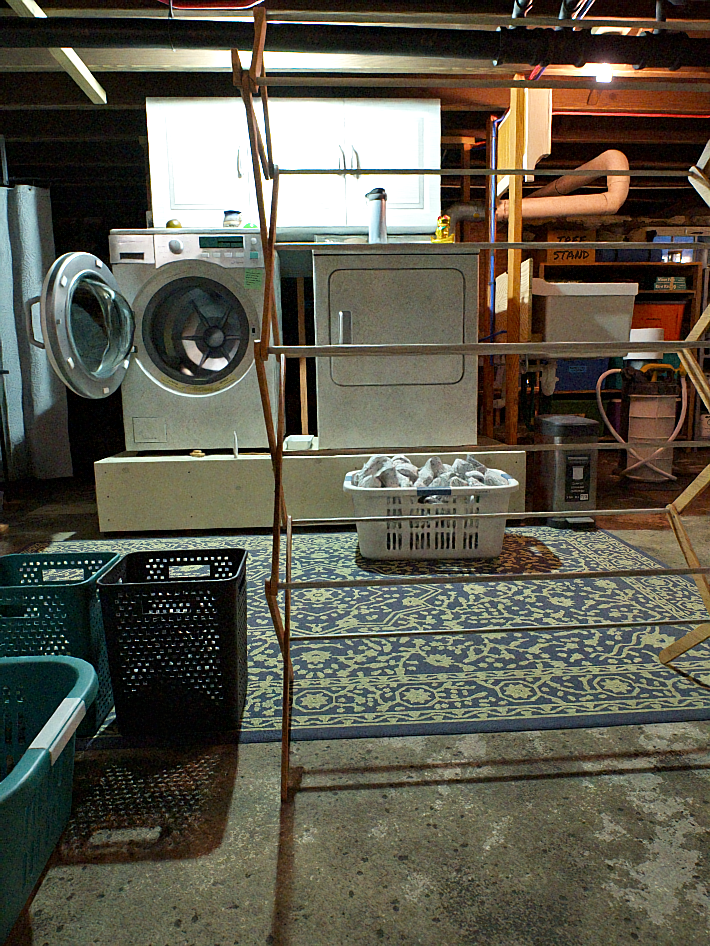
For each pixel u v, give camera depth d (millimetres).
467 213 3476
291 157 3027
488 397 3459
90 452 4460
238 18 2653
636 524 2822
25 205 3523
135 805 1020
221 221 3055
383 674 1445
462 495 2235
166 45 2122
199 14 2290
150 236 2650
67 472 3830
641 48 2186
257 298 2725
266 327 909
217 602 1164
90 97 2824
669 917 790
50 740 779
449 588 2013
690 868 868
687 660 1483
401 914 805
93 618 1199
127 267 2672
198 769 1113
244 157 3013
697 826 949
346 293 2706
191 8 2224
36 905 825
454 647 1581
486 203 3351
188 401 2778
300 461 2716
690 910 800
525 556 2346
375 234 2731
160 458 2750
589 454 2697
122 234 2644
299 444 2970
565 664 1476
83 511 3271
